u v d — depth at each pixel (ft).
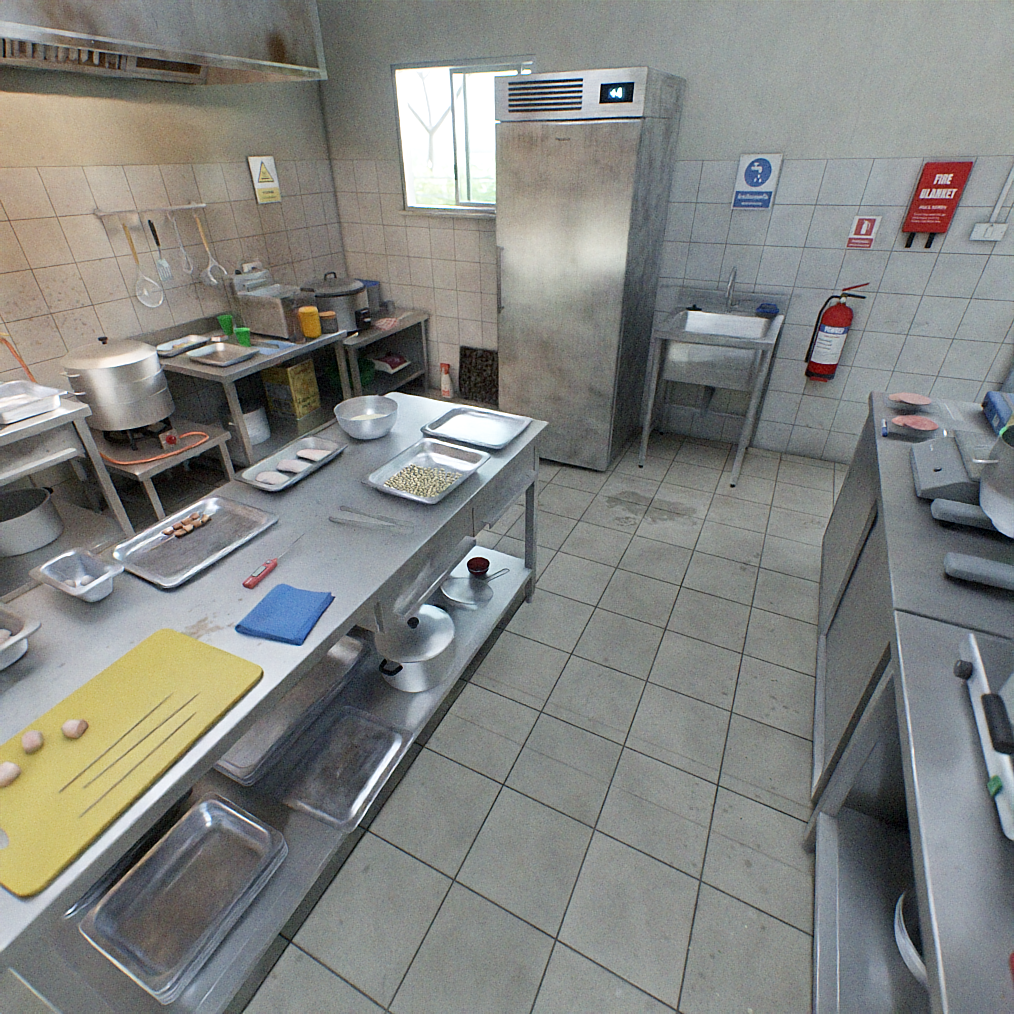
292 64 8.460
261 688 3.469
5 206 8.411
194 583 4.307
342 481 5.589
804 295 10.455
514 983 4.507
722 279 10.922
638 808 5.646
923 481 5.201
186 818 4.589
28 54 7.879
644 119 8.222
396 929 4.814
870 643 4.962
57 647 3.780
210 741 3.169
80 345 9.658
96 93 9.085
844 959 4.093
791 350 10.983
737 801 5.703
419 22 11.169
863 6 8.443
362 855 5.304
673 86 9.039
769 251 10.368
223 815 4.715
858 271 9.935
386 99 12.164
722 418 12.207
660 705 6.662
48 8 5.901
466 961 4.626
